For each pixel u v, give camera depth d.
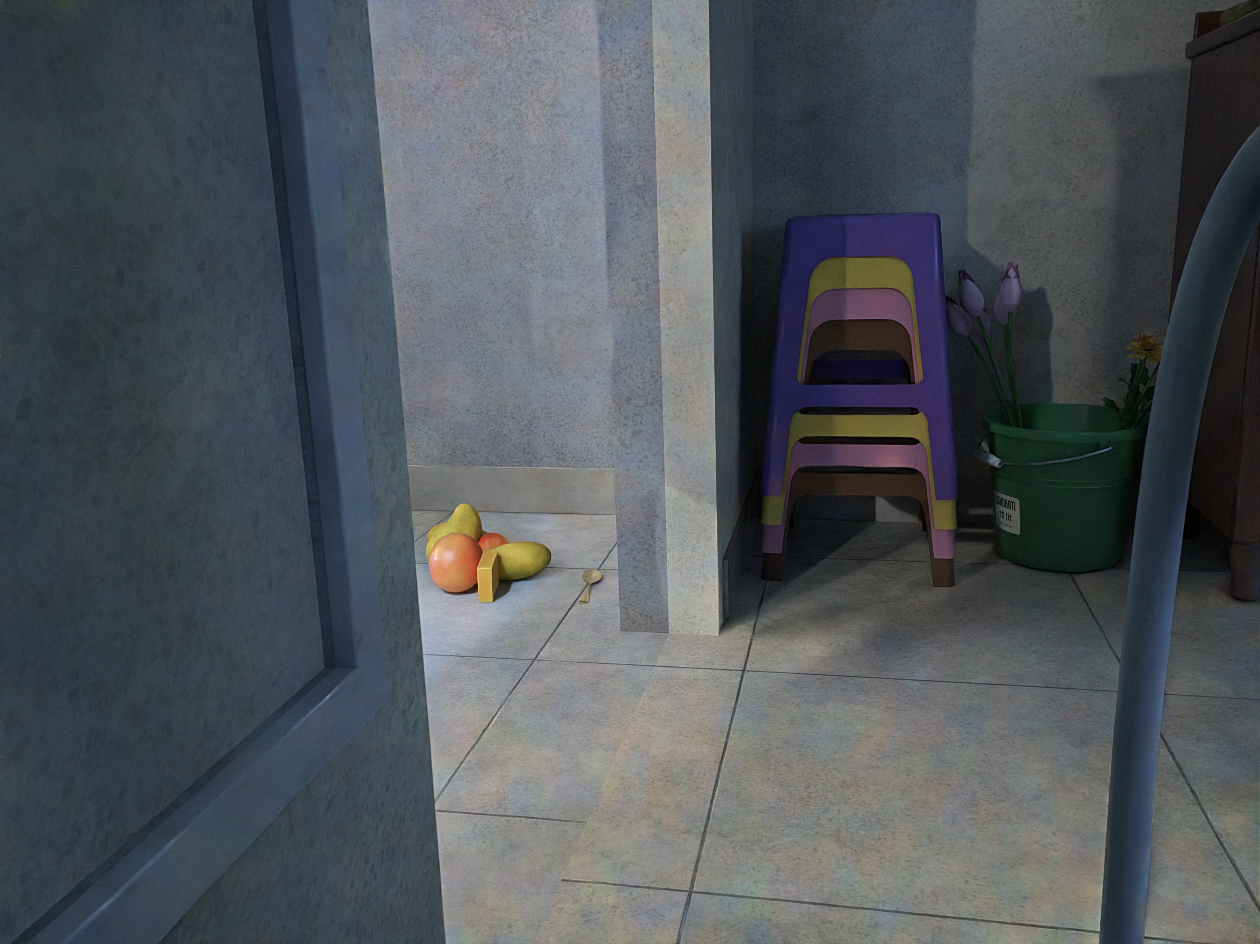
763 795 1.190
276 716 0.379
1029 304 2.032
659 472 1.589
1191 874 1.035
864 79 1.998
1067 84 1.935
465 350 2.270
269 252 0.375
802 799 1.180
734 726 1.347
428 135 2.180
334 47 0.419
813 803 1.171
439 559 1.806
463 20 2.115
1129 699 0.153
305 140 0.370
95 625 0.292
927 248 1.716
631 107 1.477
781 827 1.129
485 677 1.512
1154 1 1.881
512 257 2.204
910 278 1.732
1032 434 1.783
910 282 1.732
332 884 0.427
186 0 0.328
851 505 2.177
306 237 0.378
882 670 1.492
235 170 0.354
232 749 0.356
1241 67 1.639
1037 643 1.566
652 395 1.564
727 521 1.723
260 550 0.371
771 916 0.991
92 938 0.273
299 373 0.391
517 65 2.114
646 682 1.479
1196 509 1.984
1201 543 1.980
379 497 0.463
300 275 0.381
